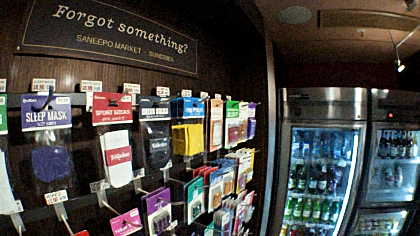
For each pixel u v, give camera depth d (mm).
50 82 269
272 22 979
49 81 267
